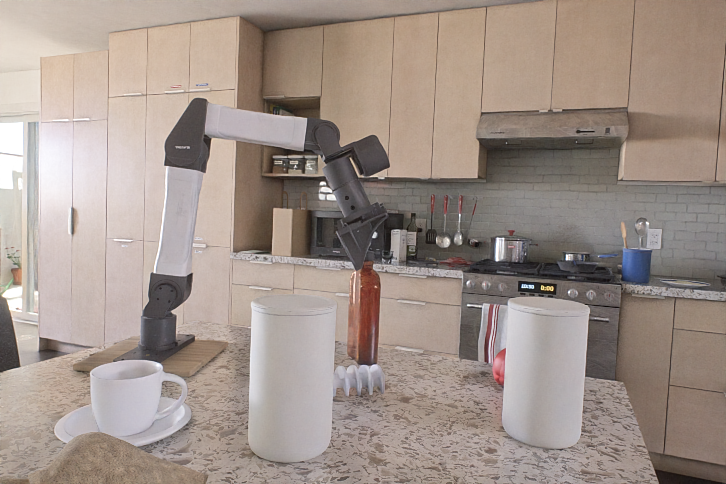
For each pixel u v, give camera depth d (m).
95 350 0.978
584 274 2.513
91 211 3.762
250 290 3.261
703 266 2.842
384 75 3.168
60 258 3.901
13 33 3.786
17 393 0.745
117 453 0.460
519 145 3.064
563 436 0.630
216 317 3.369
